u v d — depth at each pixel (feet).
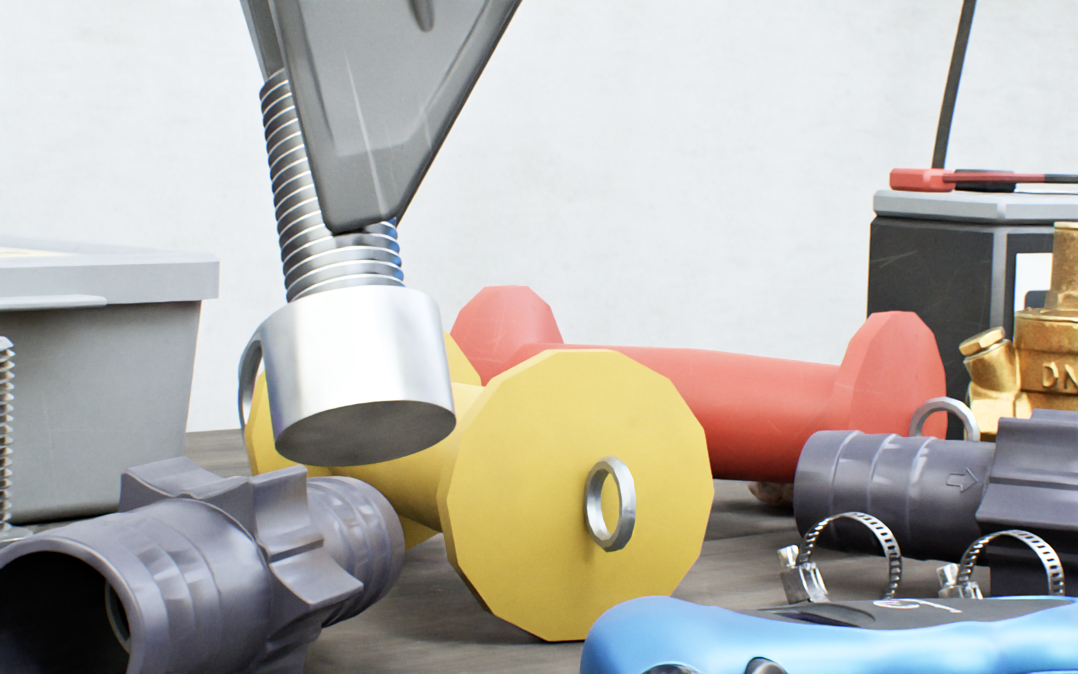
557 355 2.338
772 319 4.461
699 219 4.335
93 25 3.577
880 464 2.627
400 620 2.441
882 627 2.044
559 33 4.113
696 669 1.918
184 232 3.694
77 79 3.567
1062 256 3.153
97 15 3.580
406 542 2.752
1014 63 4.822
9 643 1.916
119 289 2.897
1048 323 3.126
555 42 4.109
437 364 1.672
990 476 2.559
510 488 2.323
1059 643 2.094
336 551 2.142
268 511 2.031
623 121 4.212
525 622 2.344
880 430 2.840
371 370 1.644
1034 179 3.648
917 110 4.661
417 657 2.285
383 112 1.688
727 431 2.919
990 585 2.577
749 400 2.911
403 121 1.689
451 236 4.002
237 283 3.757
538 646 2.346
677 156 4.294
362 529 2.197
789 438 2.890
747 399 2.912
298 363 1.656
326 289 1.684
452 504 2.311
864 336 2.838
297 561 2.043
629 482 2.289
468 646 2.337
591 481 2.333
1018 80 4.833
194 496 2.023
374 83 1.689
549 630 2.353
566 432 2.337
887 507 2.614
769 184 4.435
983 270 3.511
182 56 3.672
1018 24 4.822
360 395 1.639
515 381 2.325
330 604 2.030
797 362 2.938
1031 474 2.544
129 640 2.035
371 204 1.684
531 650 2.328
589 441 2.344
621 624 1.978
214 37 3.704
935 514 2.593
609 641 1.972
